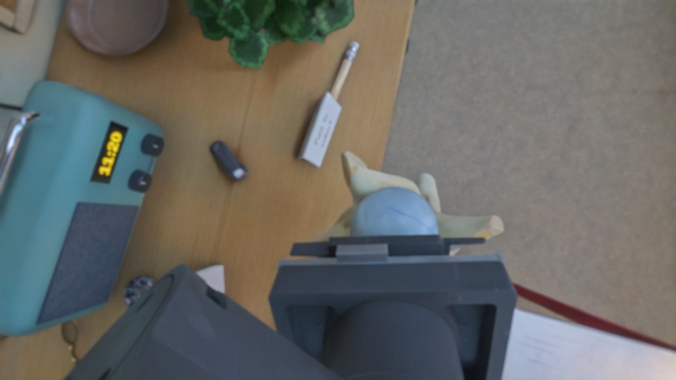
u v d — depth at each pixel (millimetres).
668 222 1317
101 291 453
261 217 498
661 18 1363
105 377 59
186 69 517
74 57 529
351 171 268
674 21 1359
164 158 511
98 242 420
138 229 507
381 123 496
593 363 424
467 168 1373
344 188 494
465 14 1409
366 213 238
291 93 506
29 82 511
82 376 73
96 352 82
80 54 529
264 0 348
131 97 520
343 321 150
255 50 394
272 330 84
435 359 128
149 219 507
